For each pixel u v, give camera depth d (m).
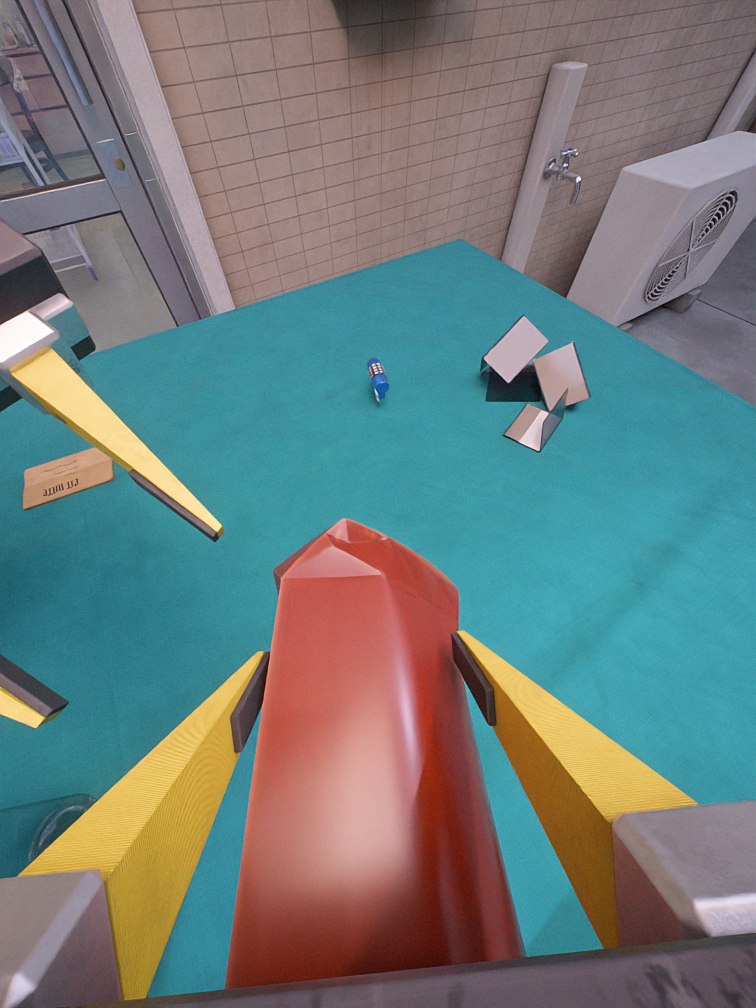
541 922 0.275
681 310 1.917
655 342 1.802
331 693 0.095
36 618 0.419
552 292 0.768
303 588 0.119
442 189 1.192
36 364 0.103
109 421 0.106
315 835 0.075
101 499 0.511
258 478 0.521
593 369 0.625
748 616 0.391
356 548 0.128
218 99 0.786
